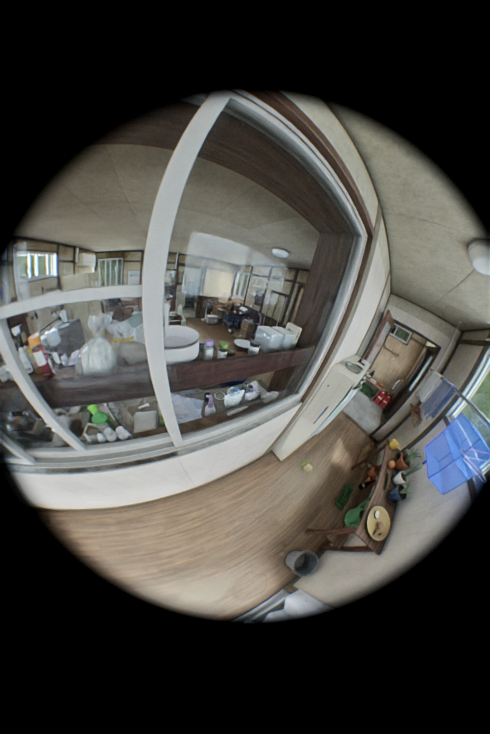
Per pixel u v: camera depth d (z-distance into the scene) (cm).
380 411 258.6
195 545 43.7
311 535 59.1
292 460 142.7
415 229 24.7
